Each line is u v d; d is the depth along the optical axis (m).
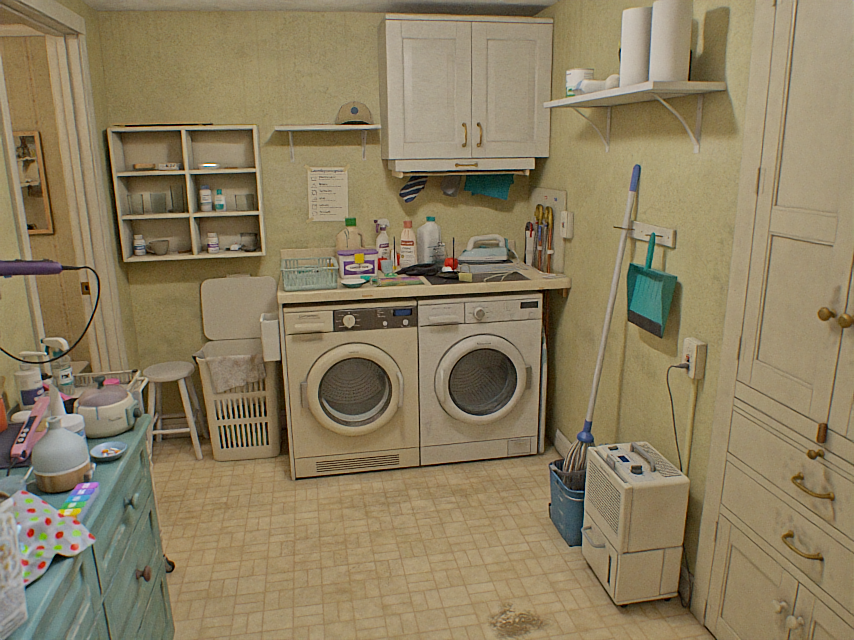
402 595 2.238
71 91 2.699
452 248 3.512
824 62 1.445
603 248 2.664
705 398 2.017
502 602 2.194
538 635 2.038
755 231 1.711
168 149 3.136
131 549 1.551
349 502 2.846
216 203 3.118
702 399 2.033
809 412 1.555
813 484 1.552
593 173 2.711
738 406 1.824
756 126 1.677
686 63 1.826
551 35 3.025
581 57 2.748
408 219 3.447
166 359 3.400
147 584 1.665
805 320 1.561
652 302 2.218
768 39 1.607
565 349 3.138
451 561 2.423
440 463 3.191
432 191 3.432
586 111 2.737
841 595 1.476
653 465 2.076
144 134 3.099
